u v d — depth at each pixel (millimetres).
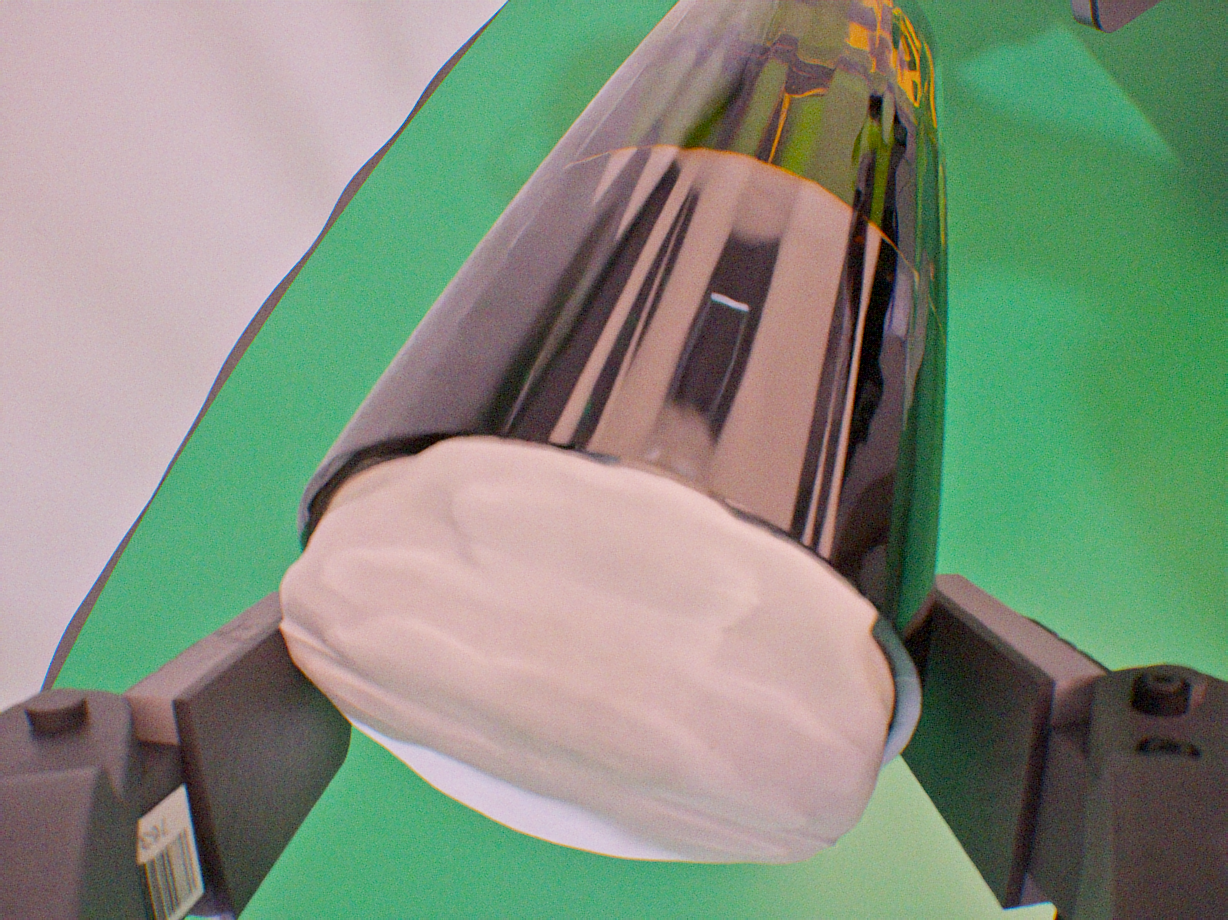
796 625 62
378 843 345
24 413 333
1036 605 347
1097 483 363
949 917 301
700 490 57
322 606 71
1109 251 411
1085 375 385
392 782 356
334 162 482
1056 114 453
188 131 366
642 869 328
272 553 408
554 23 537
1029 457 374
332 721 92
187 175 380
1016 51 478
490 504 62
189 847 59
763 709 66
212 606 401
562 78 513
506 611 67
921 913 303
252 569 406
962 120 459
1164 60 464
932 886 307
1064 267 411
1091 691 58
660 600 63
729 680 66
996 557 358
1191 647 326
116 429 393
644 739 68
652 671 66
